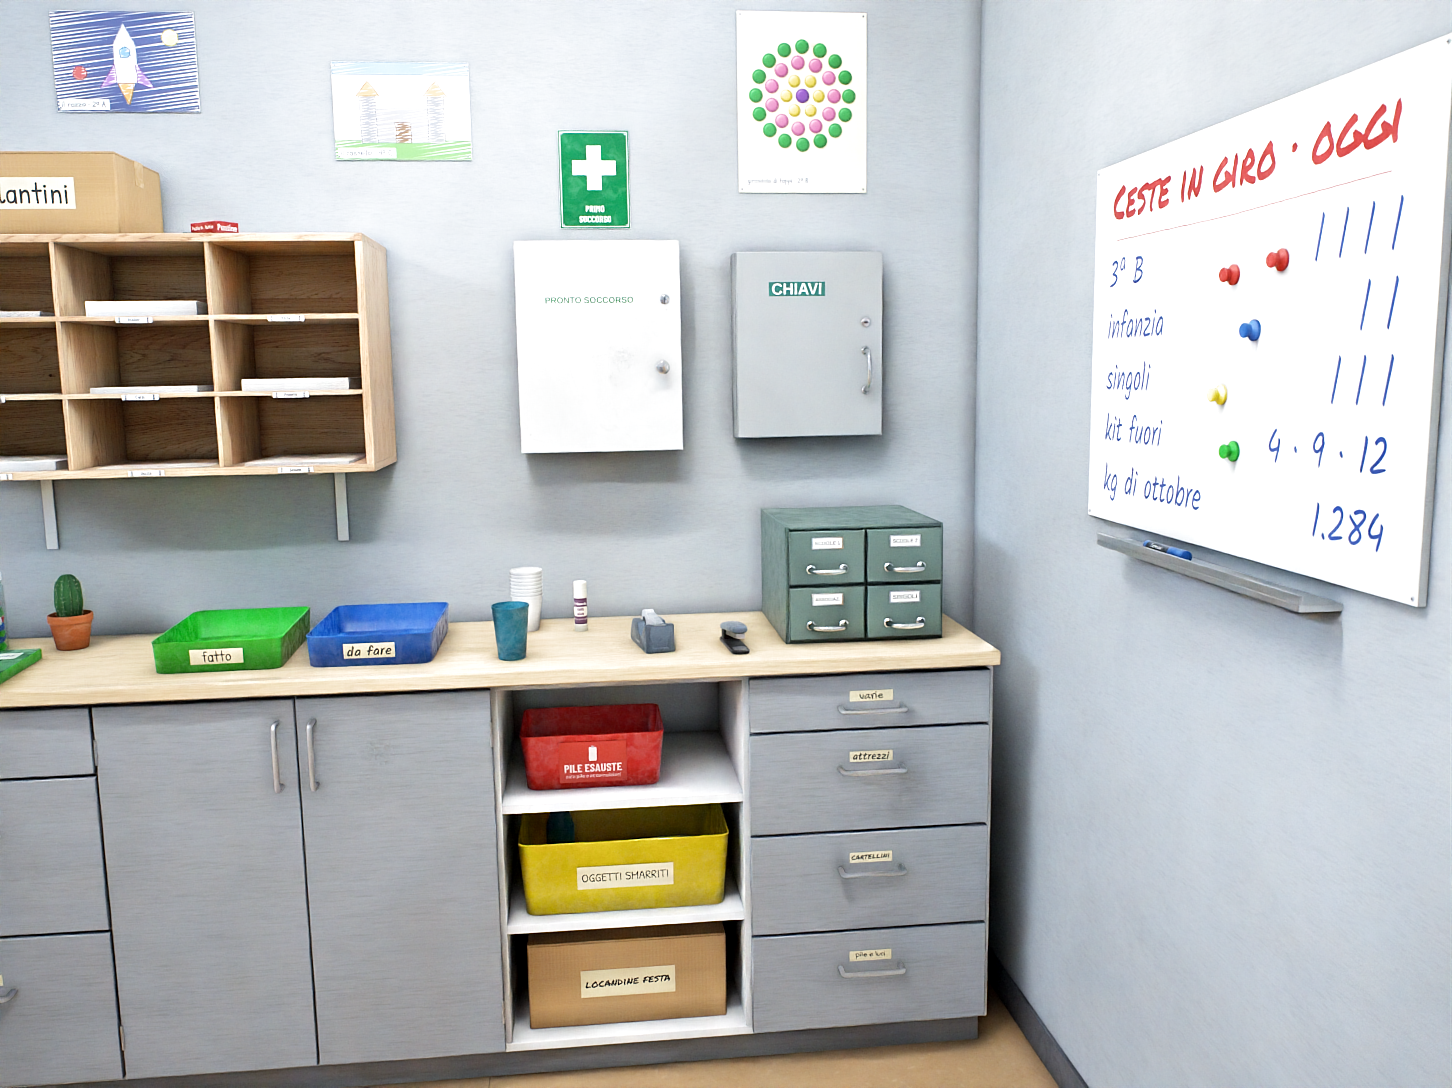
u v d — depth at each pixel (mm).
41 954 2339
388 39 2640
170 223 2642
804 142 2768
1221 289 1746
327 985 2412
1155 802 2028
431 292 2725
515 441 2792
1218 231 1749
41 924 2331
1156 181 1932
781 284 2725
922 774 2492
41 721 2278
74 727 2286
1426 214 1317
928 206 2823
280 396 2427
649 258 2622
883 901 2521
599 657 2450
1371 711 1456
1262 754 1698
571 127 2709
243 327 2609
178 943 2367
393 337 2729
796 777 2462
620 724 2713
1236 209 1699
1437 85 1293
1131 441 2050
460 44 2658
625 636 2641
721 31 2716
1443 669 1330
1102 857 2248
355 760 2356
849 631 2540
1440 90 1289
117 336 2657
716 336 2810
